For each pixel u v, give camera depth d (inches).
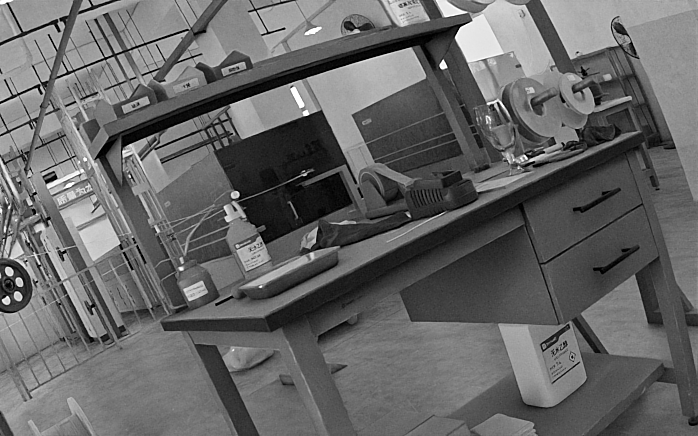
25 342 626.97
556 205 49.45
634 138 50.46
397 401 109.68
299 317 43.89
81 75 464.70
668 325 57.78
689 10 97.20
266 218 198.26
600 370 67.04
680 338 56.97
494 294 57.78
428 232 44.67
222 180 173.27
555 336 63.99
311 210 212.70
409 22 61.79
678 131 123.46
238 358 195.36
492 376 100.16
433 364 117.43
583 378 66.16
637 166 52.40
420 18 61.43
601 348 75.73
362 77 409.29
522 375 67.02
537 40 261.45
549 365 64.19
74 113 510.64
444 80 70.16
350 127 456.49
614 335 90.76
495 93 208.91
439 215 49.43
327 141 181.89
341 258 50.02
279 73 59.24
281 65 55.71
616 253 52.38
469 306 62.22
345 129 463.33
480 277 58.36
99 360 343.81
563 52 75.17
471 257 58.00
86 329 454.52
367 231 53.88
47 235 400.00
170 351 263.59
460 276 61.04
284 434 120.43
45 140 602.41
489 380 99.36
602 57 236.95
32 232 493.80
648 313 87.13
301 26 425.90
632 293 101.50
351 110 442.97
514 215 48.63
